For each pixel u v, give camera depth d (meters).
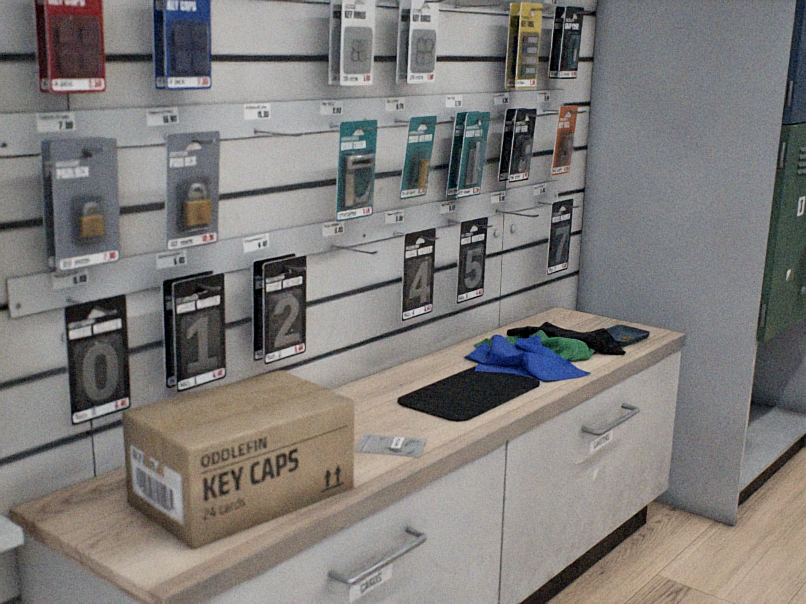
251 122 1.440
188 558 1.131
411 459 1.413
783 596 1.917
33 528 1.212
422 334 1.878
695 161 2.087
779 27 1.924
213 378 1.396
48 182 1.164
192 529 1.143
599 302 2.305
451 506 1.474
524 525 1.668
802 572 2.007
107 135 1.255
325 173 1.588
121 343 1.258
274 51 1.455
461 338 1.986
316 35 1.516
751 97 1.985
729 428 2.155
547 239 2.204
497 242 2.026
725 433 2.163
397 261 1.777
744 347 2.096
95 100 1.237
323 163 1.580
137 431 1.203
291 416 1.221
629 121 2.167
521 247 2.123
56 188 1.148
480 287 1.894
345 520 1.268
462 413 1.582
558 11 1.971
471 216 1.928
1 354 1.199
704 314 2.141
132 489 1.242
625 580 1.964
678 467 2.254
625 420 1.824
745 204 2.035
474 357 1.854
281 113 1.483
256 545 1.163
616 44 2.151
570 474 1.771
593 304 2.316
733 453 2.160
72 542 1.163
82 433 1.325
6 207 1.169
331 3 1.473
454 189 1.830
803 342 2.595
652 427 2.031
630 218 2.211
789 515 2.253
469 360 1.864
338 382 1.709
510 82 1.891
